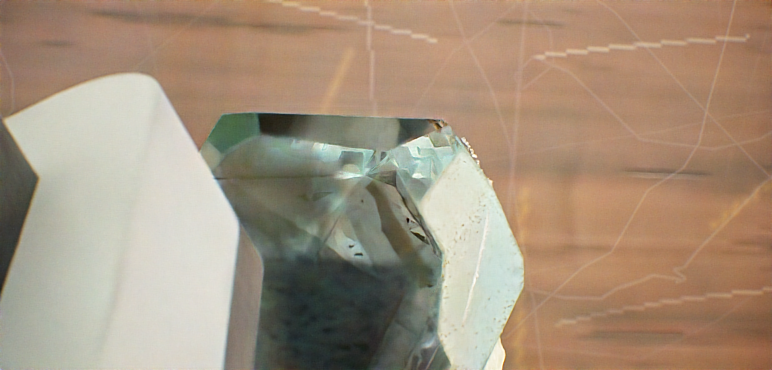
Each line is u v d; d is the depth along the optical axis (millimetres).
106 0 140
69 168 54
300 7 142
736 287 144
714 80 146
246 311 55
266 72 141
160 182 52
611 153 144
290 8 142
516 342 141
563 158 143
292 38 142
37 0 139
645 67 145
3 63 138
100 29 140
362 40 142
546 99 144
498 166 142
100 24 140
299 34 142
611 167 144
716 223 144
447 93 143
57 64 139
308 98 141
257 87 141
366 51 142
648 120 145
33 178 54
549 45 144
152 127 54
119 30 140
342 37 142
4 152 53
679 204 144
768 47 147
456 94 143
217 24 141
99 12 140
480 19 144
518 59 144
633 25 146
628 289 143
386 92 142
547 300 142
